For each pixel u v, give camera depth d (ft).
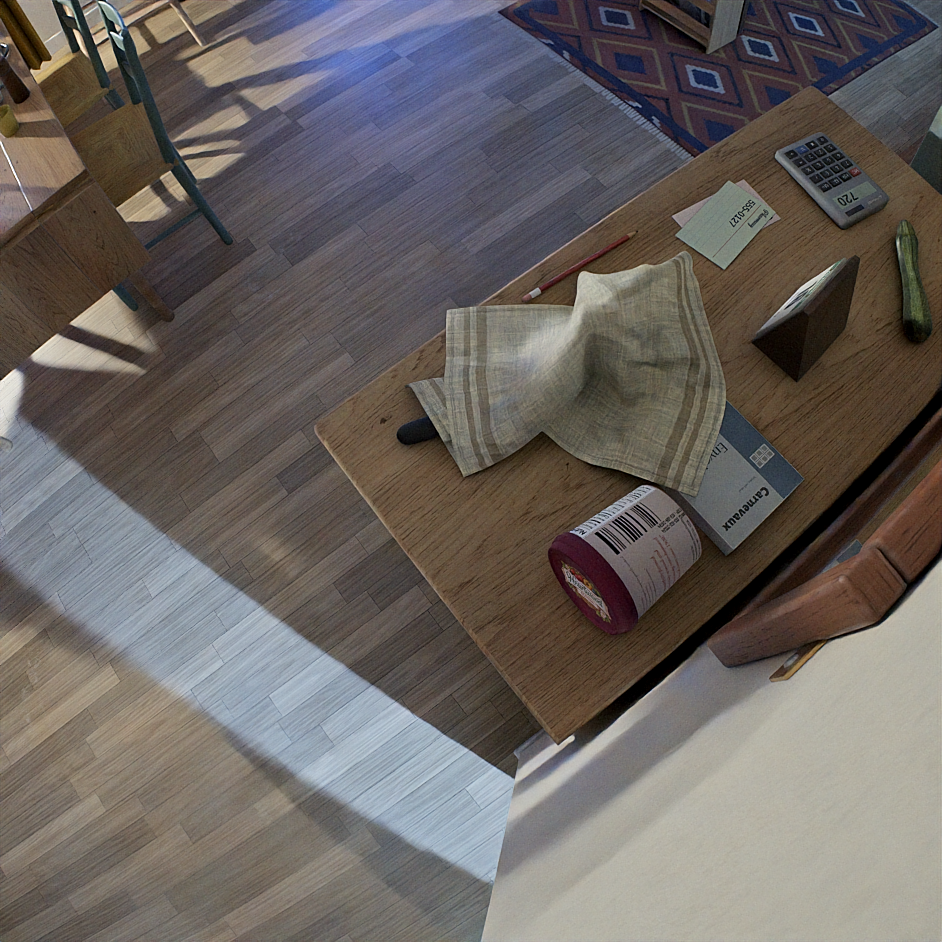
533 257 7.338
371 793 5.854
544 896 0.812
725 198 2.961
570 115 7.929
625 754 1.477
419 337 7.165
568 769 2.009
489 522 2.622
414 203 7.702
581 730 3.077
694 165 3.043
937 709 0.435
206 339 7.413
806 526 2.501
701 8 7.571
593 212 7.455
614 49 8.237
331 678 6.201
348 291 7.418
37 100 5.627
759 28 8.241
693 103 7.841
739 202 2.948
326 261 7.568
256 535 6.679
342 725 6.062
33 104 5.616
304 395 7.086
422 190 7.751
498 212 7.560
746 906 0.400
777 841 0.465
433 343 2.871
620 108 7.905
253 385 7.180
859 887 0.310
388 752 5.955
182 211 8.029
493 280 7.293
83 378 7.437
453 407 2.713
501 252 7.393
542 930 0.674
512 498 2.642
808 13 8.323
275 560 6.586
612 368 2.562
